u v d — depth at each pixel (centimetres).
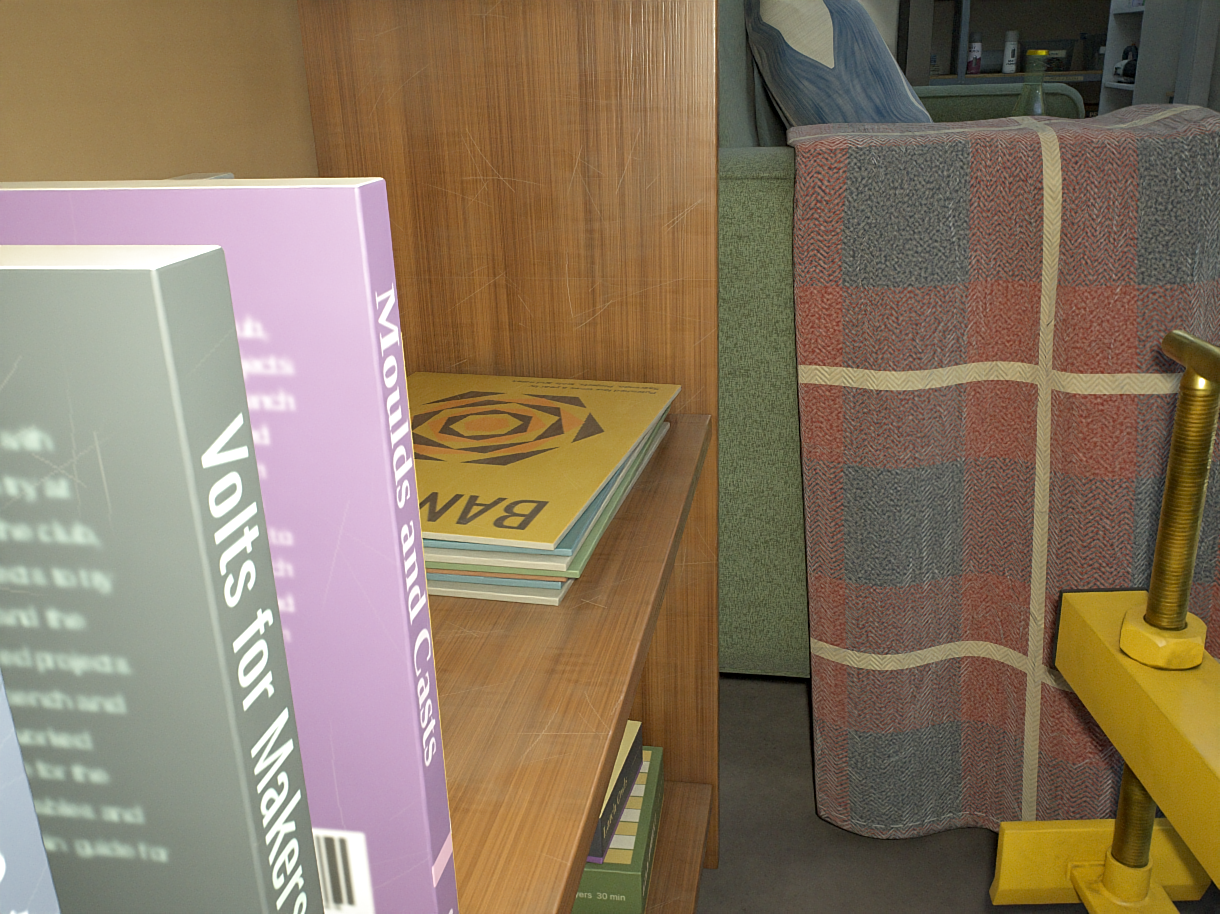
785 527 92.9
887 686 91.7
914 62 214.1
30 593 20.6
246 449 20.9
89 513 19.8
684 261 79.0
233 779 21.3
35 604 20.7
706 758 93.0
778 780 108.4
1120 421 79.5
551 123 77.4
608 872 77.0
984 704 93.7
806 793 106.3
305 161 79.5
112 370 18.7
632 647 50.4
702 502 85.1
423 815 29.9
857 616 90.3
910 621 89.7
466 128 78.5
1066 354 80.0
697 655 89.8
